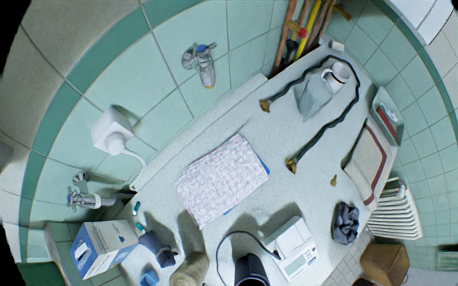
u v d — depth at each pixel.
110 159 0.297
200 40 0.269
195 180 0.424
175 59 0.263
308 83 0.543
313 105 0.517
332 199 0.433
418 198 0.514
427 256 0.388
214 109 0.502
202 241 0.398
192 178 0.426
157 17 0.169
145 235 0.336
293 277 0.344
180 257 0.381
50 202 0.153
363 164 0.443
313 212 0.423
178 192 0.428
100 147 0.208
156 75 0.257
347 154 0.473
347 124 0.504
